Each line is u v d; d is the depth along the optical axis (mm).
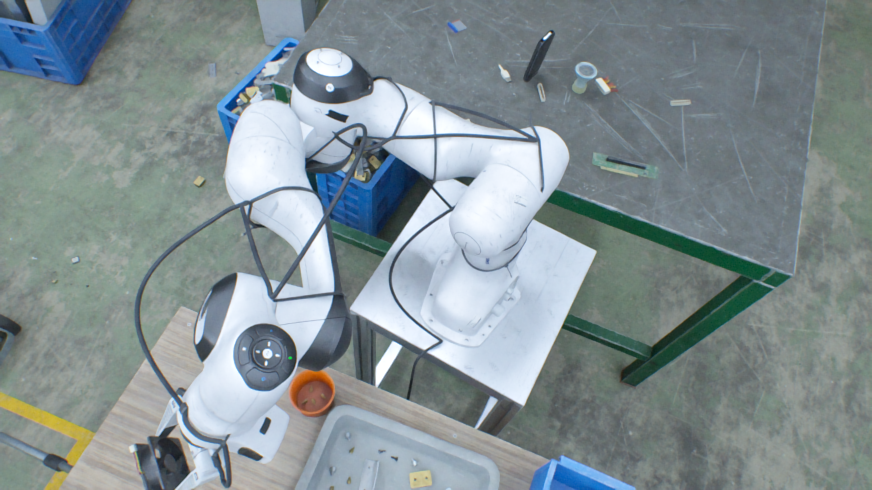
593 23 1581
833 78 2847
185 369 1126
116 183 2228
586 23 1578
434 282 1242
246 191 829
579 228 2329
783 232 1327
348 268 2157
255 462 1062
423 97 987
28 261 2057
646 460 1942
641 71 1516
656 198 1338
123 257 2095
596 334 1857
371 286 1234
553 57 1510
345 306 769
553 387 2025
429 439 1060
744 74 1545
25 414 1832
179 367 1127
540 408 1987
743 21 1638
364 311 1207
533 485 1062
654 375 2079
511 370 1179
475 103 1416
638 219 1312
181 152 2317
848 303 2286
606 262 2270
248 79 2052
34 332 1948
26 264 2051
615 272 2253
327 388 1131
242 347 626
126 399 1092
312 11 2648
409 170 2262
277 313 711
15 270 2038
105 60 2488
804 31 1642
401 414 1125
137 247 2118
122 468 1039
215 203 2228
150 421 1078
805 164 1424
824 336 2212
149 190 2227
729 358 2135
